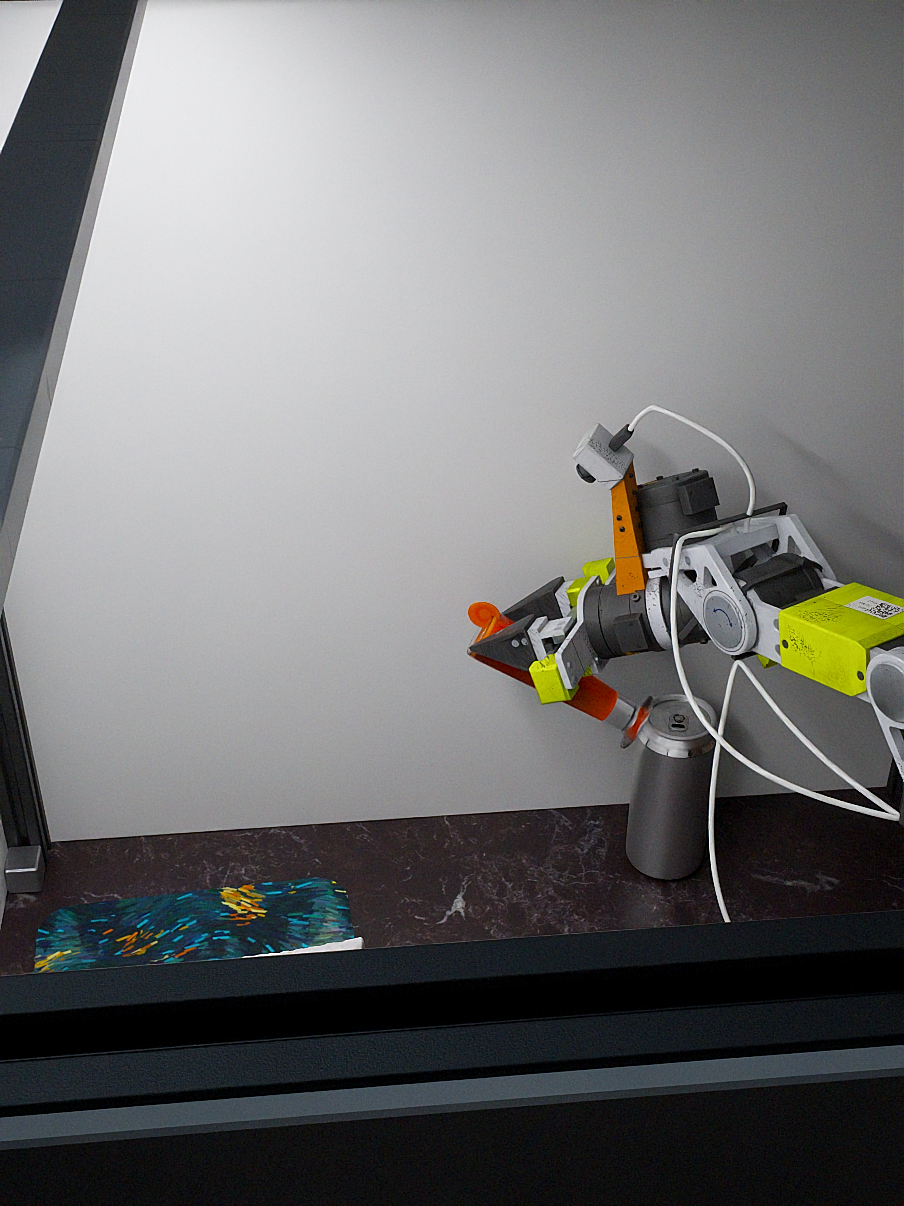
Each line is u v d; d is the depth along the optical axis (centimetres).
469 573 122.3
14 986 26.4
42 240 49.5
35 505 114.9
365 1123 24.3
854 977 27.3
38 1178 24.3
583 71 100.4
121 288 105.8
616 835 135.0
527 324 110.3
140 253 104.5
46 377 42.8
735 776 137.7
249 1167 24.7
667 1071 24.9
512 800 136.7
